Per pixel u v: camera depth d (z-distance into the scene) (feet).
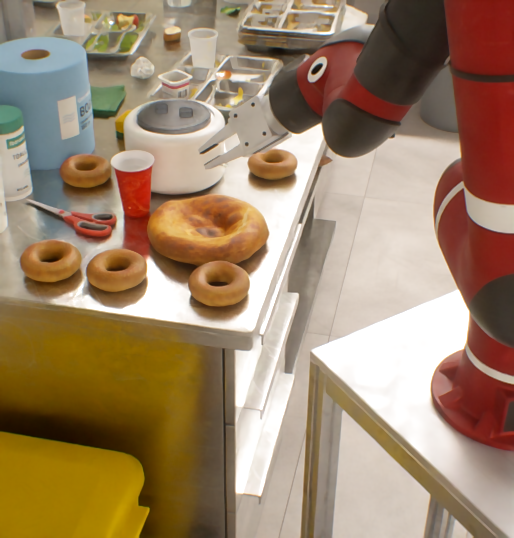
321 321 9.747
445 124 13.509
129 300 5.010
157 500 5.684
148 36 8.335
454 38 2.551
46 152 6.144
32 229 5.596
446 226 3.333
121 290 5.056
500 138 2.599
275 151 6.271
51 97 5.951
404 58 3.239
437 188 3.533
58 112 6.027
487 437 3.947
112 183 6.081
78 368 5.207
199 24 8.613
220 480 5.464
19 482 5.037
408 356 4.440
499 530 3.589
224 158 4.434
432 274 10.501
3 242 5.472
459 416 4.052
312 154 6.464
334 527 7.484
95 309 4.940
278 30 7.836
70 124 6.120
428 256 10.808
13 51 6.130
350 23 8.692
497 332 3.066
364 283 10.335
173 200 5.908
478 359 3.945
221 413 5.161
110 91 7.213
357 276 10.447
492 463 3.868
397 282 10.360
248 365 5.349
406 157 12.878
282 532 7.434
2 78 5.888
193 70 7.496
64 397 5.360
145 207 5.707
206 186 5.970
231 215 5.516
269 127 4.193
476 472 3.824
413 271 10.546
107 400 5.298
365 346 4.498
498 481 3.785
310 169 6.281
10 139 5.646
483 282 2.963
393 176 12.415
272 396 6.498
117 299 5.016
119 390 5.233
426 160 12.811
